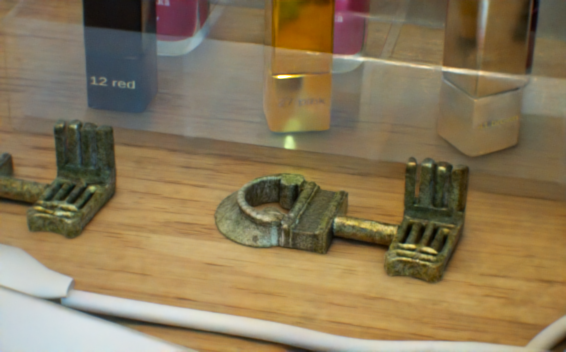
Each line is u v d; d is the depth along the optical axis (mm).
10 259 362
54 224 396
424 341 343
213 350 351
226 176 429
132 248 392
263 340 355
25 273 360
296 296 373
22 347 228
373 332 359
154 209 411
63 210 398
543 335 351
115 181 416
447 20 427
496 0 410
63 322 235
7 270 358
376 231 392
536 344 348
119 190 420
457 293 376
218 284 377
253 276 381
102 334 234
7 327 231
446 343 341
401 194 422
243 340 355
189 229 401
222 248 393
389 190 424
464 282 381
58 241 394
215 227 403
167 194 418
